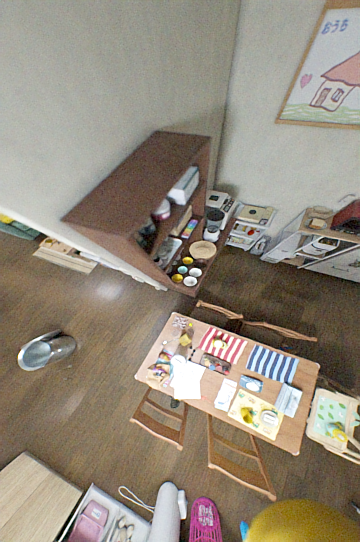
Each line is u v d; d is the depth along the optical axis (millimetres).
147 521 1323
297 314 1879
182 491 1359
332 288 1968
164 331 1276
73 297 2191
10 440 1611
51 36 266
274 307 1932
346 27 611
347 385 1579
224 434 1504
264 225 1601
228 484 1372
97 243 557
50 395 1743
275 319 1876
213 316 1536
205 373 1139
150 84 464
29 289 2295
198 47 555
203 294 2065
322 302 1911
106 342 1920
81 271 2349
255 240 1869
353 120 843
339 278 2011
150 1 365
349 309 1857
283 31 665
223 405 1057
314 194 1332
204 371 1145
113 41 341
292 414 977
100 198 440
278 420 1006
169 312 2006
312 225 1311
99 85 357
